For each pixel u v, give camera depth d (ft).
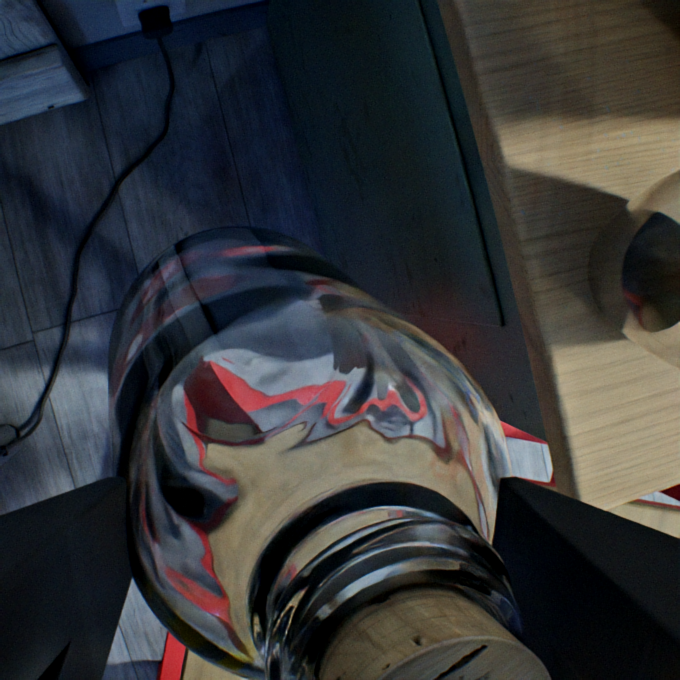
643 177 1.277
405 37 1.673
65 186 3.898
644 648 0.167
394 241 2.290
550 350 1.276
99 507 0.249
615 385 1.289
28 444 3.944
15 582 0.191
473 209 1.577
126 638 4.047
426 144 1.747
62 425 3.958
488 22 1.236
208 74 3.945
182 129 3.947
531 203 1.258
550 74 1.251
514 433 3.756
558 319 1.273
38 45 2.865
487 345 1.742
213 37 3.905
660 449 1.305
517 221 1.261
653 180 1.279
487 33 1.237
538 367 1.317
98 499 0.248
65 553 0.223
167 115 3.910
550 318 1.271
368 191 2.449
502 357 1.663
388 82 1.902
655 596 0.174
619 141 1.269
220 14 3.586
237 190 3.993
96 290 3.943
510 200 1.260
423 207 1.907
